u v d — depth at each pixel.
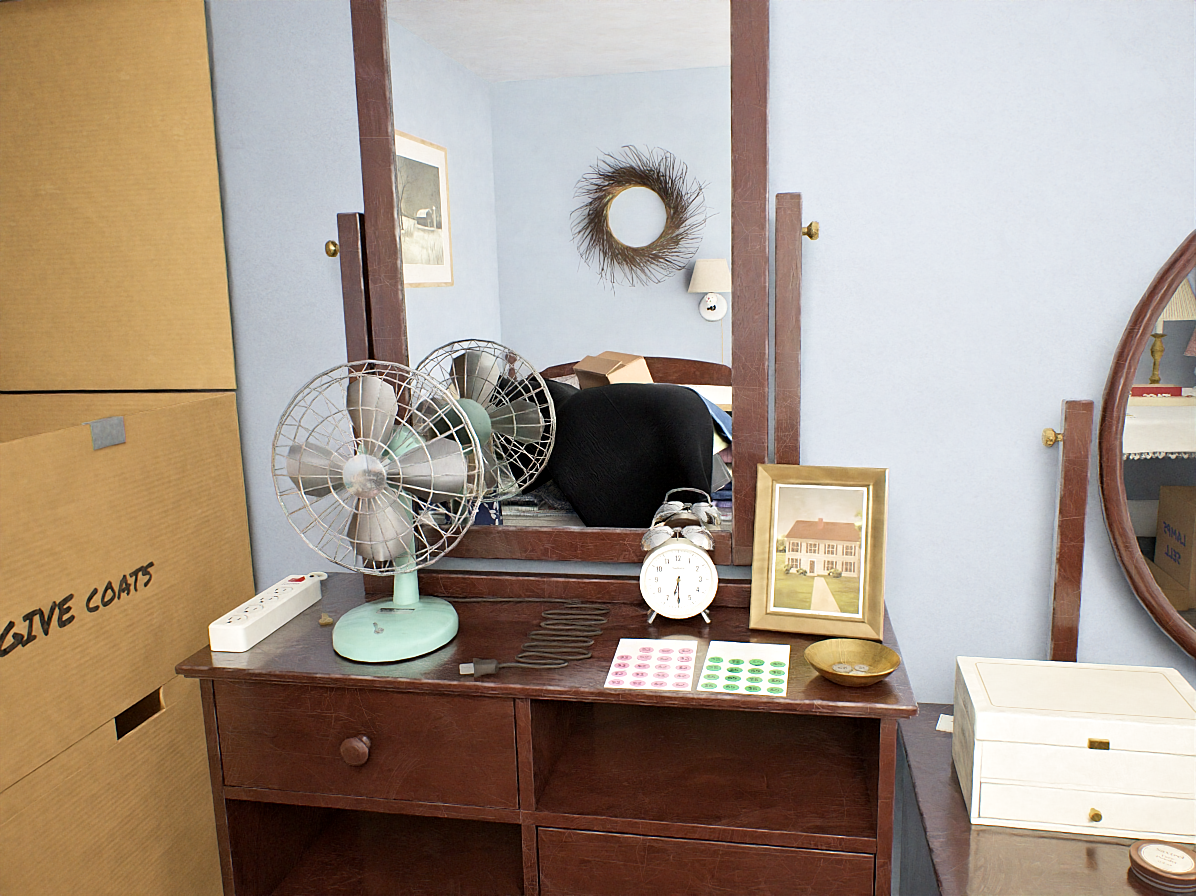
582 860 1.166
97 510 1.209
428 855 1.451
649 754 1.299
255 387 1.577
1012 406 1.357
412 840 1.491
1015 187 1.304
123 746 1.259
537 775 1.179
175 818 1.368
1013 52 1.274
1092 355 1.324
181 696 1.381
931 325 1.358
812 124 1.339
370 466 1.164
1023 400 1.352
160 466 1.331
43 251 1.539
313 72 1.461
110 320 1.537
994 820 1.108
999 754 1.092
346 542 1.597
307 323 1.539
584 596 1.397
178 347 1.521
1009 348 1.343
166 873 1.349
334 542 1.602
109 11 1.450
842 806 1.158
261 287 1.542
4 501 1.063
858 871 1.100
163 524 1.339
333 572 1.578
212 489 1.454
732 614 1.329
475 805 1.181
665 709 1.433
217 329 1.503
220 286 1.490
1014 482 1.375
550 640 1.253
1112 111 1.264
